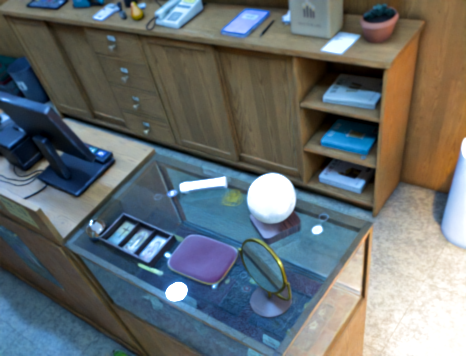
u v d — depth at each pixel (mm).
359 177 2494
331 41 1926
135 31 2475
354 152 2288
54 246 1608
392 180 2447
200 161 3106
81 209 1635
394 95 1959
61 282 2095
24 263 2334
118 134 3531
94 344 2452
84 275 1740
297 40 1997
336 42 1913
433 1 1792
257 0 2253
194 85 2567
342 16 1929
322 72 2247
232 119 2626
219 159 2938
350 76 2167
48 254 1781
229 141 2747
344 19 2001
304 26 1969
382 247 2356
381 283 2239
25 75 3848
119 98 3101
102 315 2111
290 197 1228
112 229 1507
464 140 1953
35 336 2584
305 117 2296
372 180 2511
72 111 3672
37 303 2725
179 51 2434
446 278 2170
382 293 2207
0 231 2033
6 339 2624
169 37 2355
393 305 2157
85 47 2956
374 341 2079
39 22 2999
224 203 1474
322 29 1925
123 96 3053
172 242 1419
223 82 2439
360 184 2464
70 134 1484
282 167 2671
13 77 3876
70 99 3558
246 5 2314
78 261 1613
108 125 3475
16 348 2568
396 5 1885
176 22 2309
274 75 2201
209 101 2594
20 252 2141
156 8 2534
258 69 2233
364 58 1804
